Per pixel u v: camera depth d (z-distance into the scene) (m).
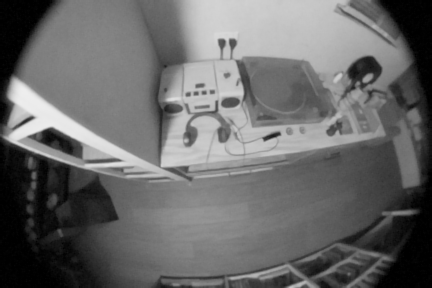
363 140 0.637
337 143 0.620
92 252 1.043
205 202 1.327
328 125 0.656
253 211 1.293
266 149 0.612
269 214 1.278
